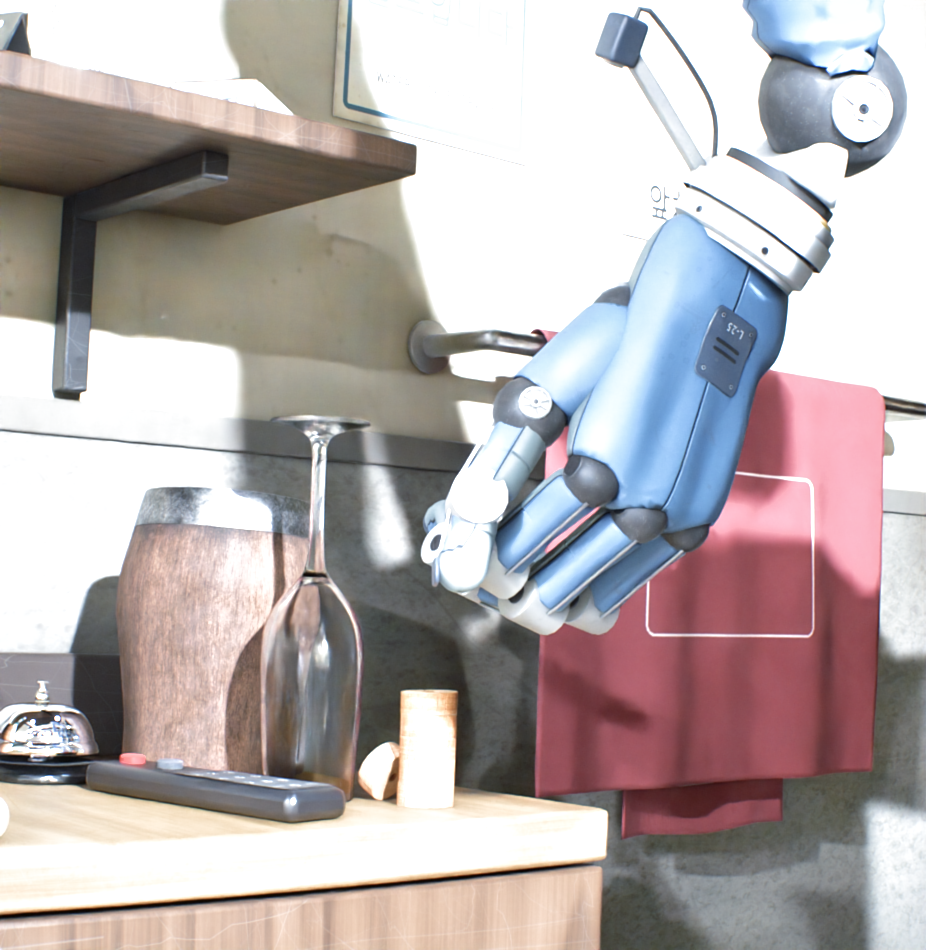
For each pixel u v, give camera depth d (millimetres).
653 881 1582
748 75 1715
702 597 1509
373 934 878
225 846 822
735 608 1534
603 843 985
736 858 1657
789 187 908
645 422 885
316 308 1362
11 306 1193
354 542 1375
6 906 747
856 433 1658
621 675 1441
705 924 1626
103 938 778
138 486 1251
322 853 859
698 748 1501
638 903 1568
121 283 1250
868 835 1796
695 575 1503
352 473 1376
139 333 1259
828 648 1619
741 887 1661
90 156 1100
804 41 889
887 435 1842
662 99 909
